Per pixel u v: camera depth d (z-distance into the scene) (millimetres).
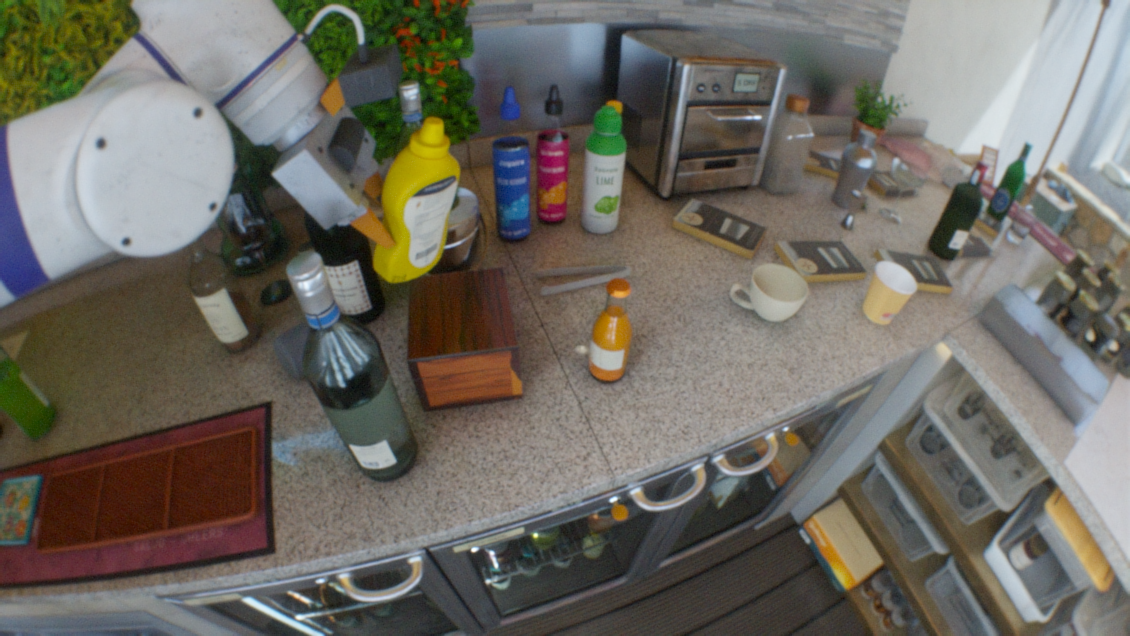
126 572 412
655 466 612
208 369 669
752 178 1086
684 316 802
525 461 603
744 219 994
